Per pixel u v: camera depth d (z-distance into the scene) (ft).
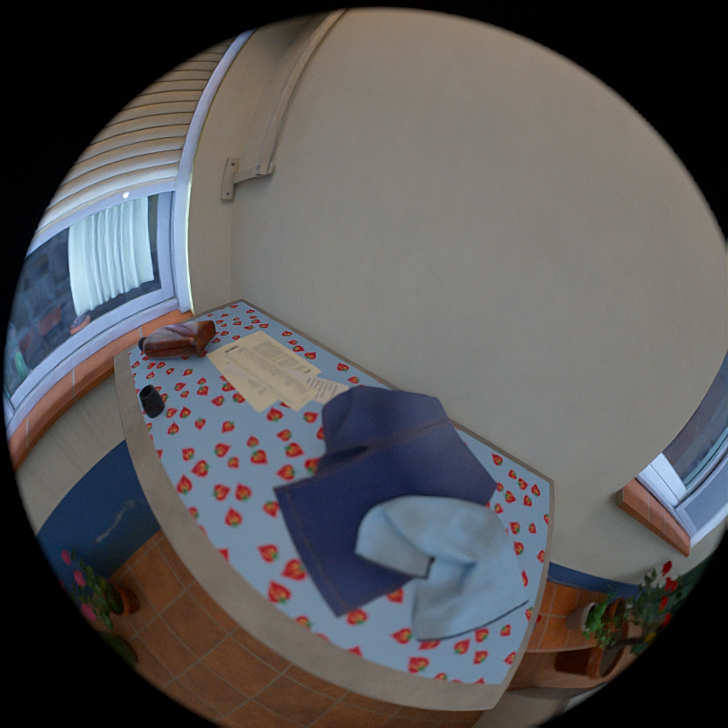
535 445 1.082
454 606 0.488
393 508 0.741
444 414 1.240
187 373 1.011
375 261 1.087
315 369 1.335
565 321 0.732
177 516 0.494
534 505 0.912
